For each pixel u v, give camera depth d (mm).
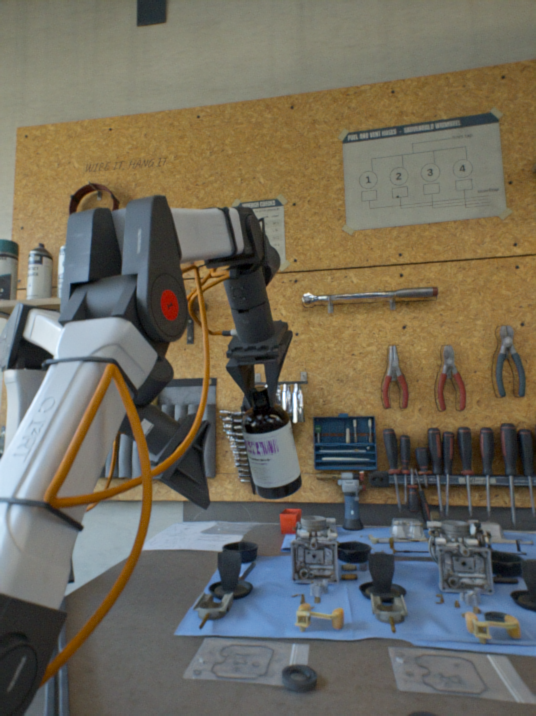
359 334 1285
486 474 1153
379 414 1247
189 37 1545
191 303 650
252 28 1511
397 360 1231
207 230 516
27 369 853
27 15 1663
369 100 1373
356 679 508
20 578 265
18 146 1555
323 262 1330
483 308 1241
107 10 1611
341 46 1451
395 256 1298
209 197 1417
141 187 1460
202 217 507
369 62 1428
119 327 360
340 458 1235
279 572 859
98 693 491
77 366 344
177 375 1357
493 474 1179
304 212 1360
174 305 404
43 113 1600
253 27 1510
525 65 1311
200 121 1457
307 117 1399
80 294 397
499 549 1006
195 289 657
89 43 1606
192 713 454
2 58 1656
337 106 1388
